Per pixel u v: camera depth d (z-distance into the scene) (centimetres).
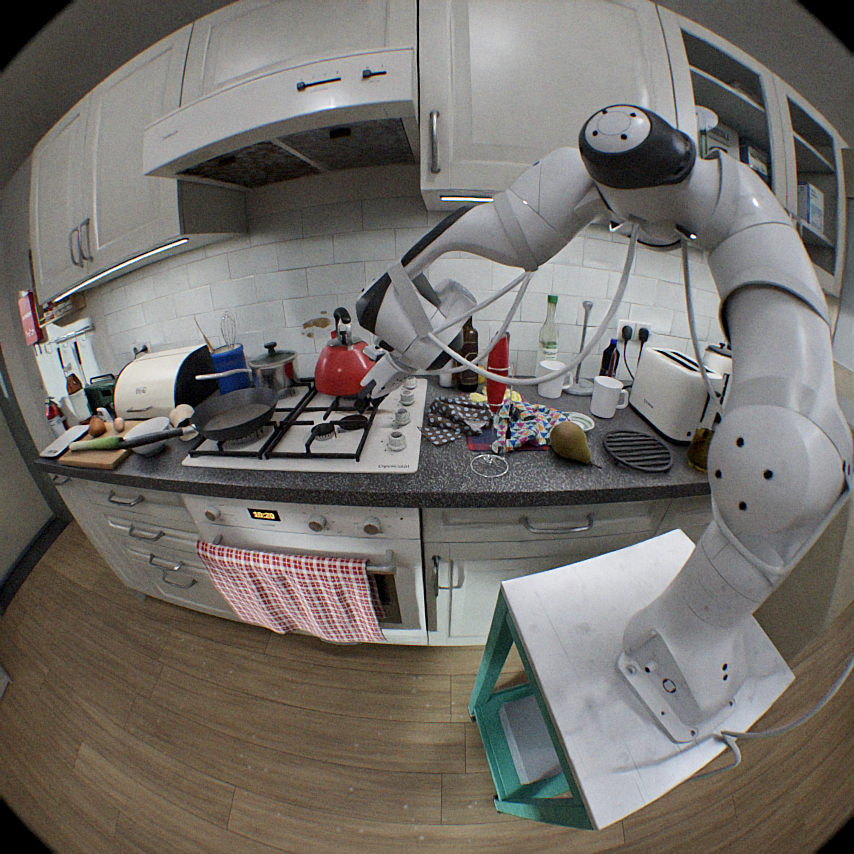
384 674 104.6
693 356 105.1
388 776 70.3
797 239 13.7
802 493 12.0
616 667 33.1
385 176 80.6
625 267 28.6
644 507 68.2
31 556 111.3
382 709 92.2
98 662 78.2
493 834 50.9
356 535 69.4
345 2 28.8
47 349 102.3
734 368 20.9
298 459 68.7
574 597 44.2
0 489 94.6
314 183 80.9
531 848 44.4
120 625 99.5
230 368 97.5
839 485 11.9
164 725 67.8
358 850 45.0
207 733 71.6
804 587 71.3
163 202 52.5
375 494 61.0
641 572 46.5
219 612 102.2
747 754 47.0
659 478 61.3
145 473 63.4
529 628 40.5
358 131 50.1
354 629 81.1
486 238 37.3
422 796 64.3
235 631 113.4
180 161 40.6
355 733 83.4
